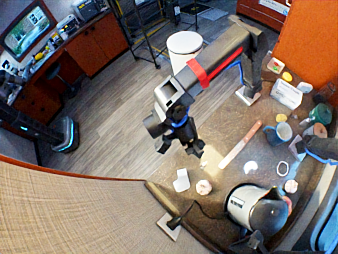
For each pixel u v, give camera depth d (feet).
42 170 0.433
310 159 1.539
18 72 3.779
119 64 7.259
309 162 1.525
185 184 1.659
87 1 3.976
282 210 0.823
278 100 2.003
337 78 1.441
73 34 4.485
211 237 1.353
